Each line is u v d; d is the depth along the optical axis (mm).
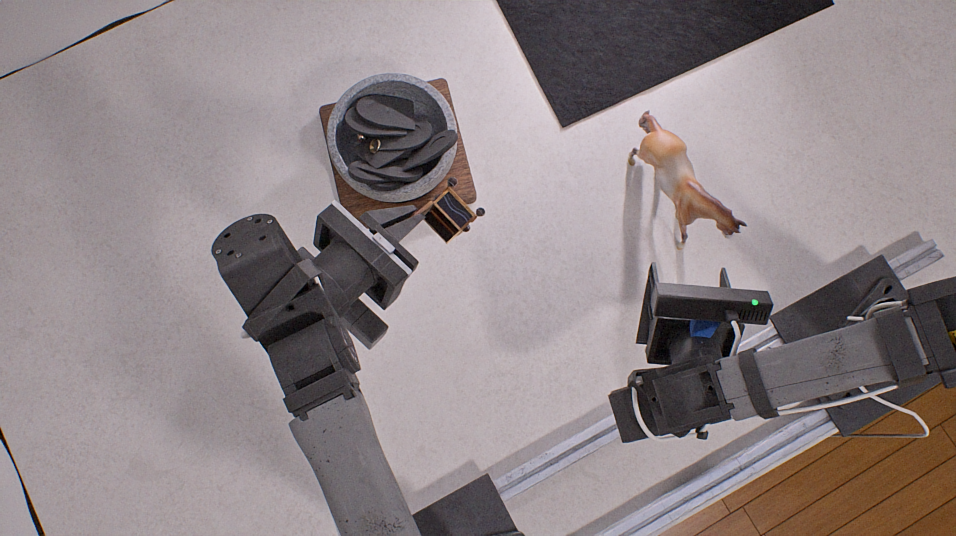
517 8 1204
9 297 1114
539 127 1171
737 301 832
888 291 1085
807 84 1188
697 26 1201
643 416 835
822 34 1204
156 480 1068
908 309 697
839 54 1198
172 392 1091
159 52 1189
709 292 841
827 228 1145
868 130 1175
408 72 1187
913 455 1857
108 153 1157
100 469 1070
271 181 1151
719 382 736
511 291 1122
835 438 1863
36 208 1140
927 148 1170
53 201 1142
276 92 1178
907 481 1845
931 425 1871
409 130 1084
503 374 1099
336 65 1188
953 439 1865
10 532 1000
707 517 1825
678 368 759
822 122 1177
